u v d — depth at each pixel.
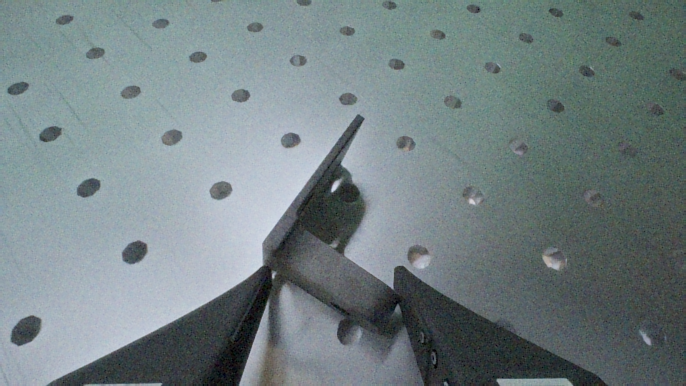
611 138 0.206
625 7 0.279
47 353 0.136
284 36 0.241
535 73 0.233
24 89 0.213
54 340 0.138
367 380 0.136
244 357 0.103
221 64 0.224
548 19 0.266
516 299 0.155
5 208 0.166
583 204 0.182
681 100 0.226
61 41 0.228
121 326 0.142
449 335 0.095
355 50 0.237
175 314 0.145
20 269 0.152
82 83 0.210
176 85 0.213
